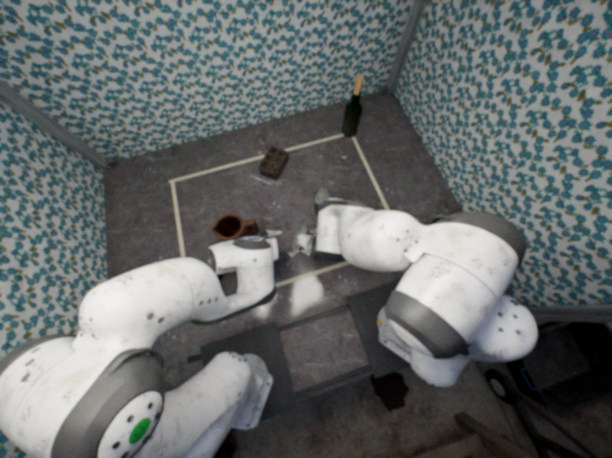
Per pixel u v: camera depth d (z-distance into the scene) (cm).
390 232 34.4
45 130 92.5
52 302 76.3
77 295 85.3
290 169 116.5
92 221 102.1
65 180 95.0
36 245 76.8
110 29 74.9
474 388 162.0
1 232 68.5
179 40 83.0
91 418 23.1
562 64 60.1
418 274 31.6
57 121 94.7
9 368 27.9
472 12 77.7
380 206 109.2
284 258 78.7
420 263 32.7
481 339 32.3
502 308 32.3
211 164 118.3
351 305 92.7
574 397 144.6
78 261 89.8
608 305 64.6
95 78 85.5
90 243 97.6
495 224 30.8
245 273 59.7
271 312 94.9
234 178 115.4
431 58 99.5
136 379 26.7
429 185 112.3
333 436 154.6
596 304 68.0
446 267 29.9
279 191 112.7
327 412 158.9
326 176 114.9
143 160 119.8
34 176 83.0
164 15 75.8
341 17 92.3
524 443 151.7
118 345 29.0
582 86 57.7
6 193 72.8
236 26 84.4
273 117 126.1
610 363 153.7
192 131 118.4
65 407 23.9
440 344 27.7
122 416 24.5
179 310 35.7
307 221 107.4
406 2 94.7
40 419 23.6
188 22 79.3
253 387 72.4
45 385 25.3
